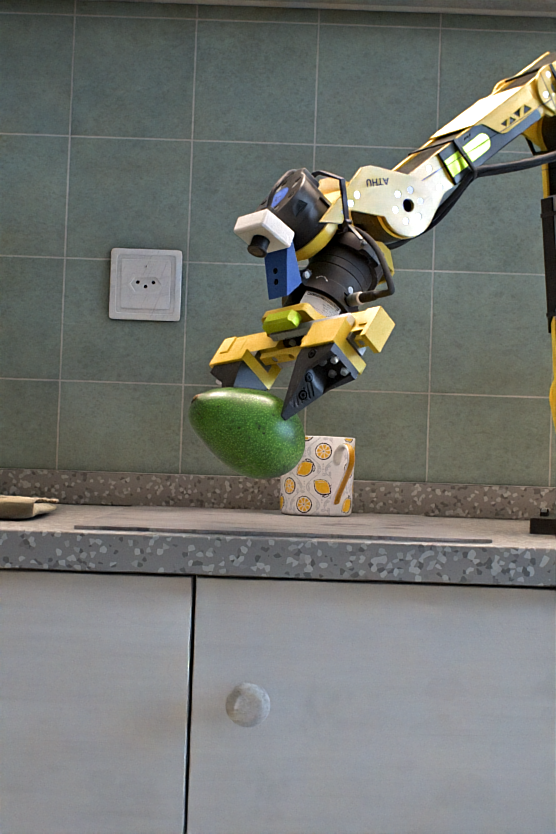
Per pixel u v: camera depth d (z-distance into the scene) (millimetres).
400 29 1727
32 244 1716
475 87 1725
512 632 1120
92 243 1716
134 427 1710
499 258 1719
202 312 1715
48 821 1113
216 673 1117
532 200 1722
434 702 1118
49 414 1710
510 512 1702
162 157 1720
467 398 1714
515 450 1713
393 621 1119
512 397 1714
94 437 1709
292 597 1119
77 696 1116
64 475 1700
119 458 1709
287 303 1184
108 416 1710
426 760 1116
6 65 1722
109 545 1095
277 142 1722
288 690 1117
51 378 1711
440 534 1186
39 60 1722
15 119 1720
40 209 1717
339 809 1114
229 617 1118
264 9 1726
